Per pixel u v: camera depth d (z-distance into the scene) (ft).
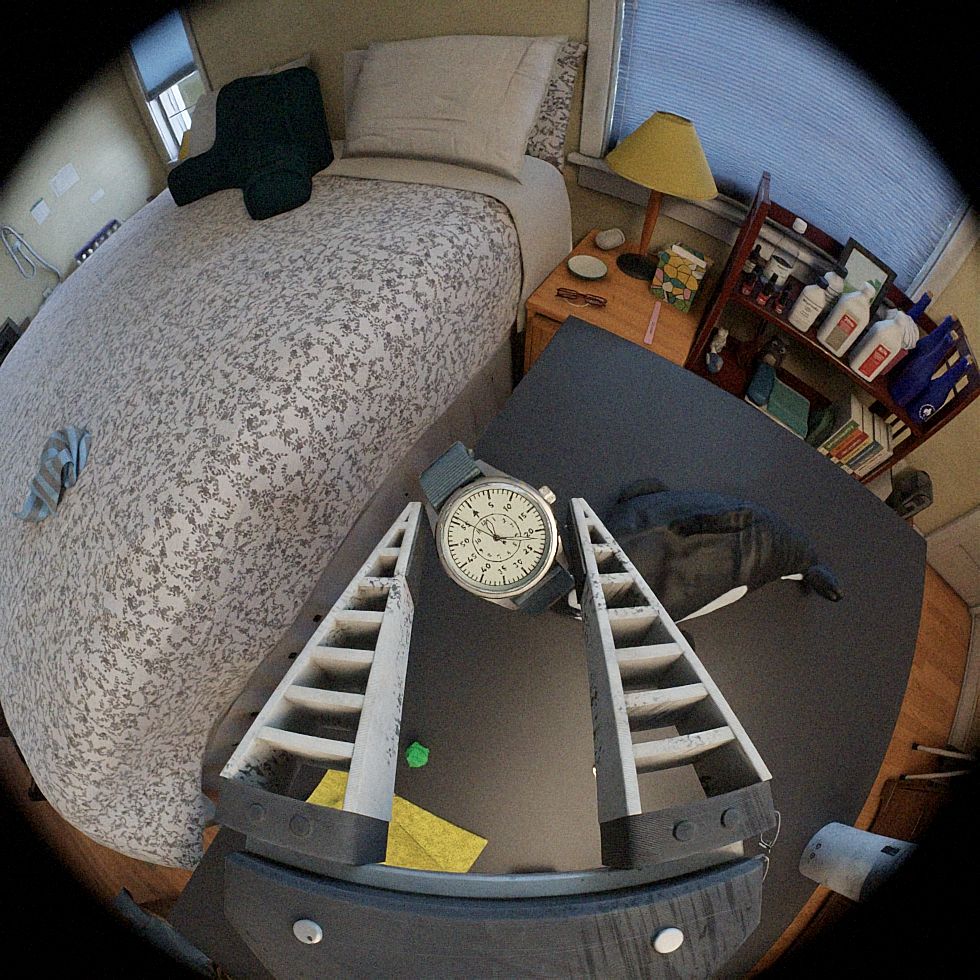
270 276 2.138
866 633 1.215
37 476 1.407
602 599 0.336
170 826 1.384
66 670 1.140
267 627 2.129
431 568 1.488
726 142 2.060
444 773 1.177
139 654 1.354
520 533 0.428
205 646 1.712
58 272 4.781
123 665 1.287
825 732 1.067
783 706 1.158
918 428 1.807
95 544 1.468
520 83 1.883
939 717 2.404
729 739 0.213
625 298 3.030
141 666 1.359
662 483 1.505
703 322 3.334
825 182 1.729
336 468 2.109
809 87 1.108
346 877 0.173
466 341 2.699
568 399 1.764
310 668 0.300
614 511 1.311
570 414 1.732
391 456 2.563
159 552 1.448
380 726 0.267
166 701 1.529
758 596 1.361
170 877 2.250
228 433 1.661
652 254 3.307
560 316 2.962
